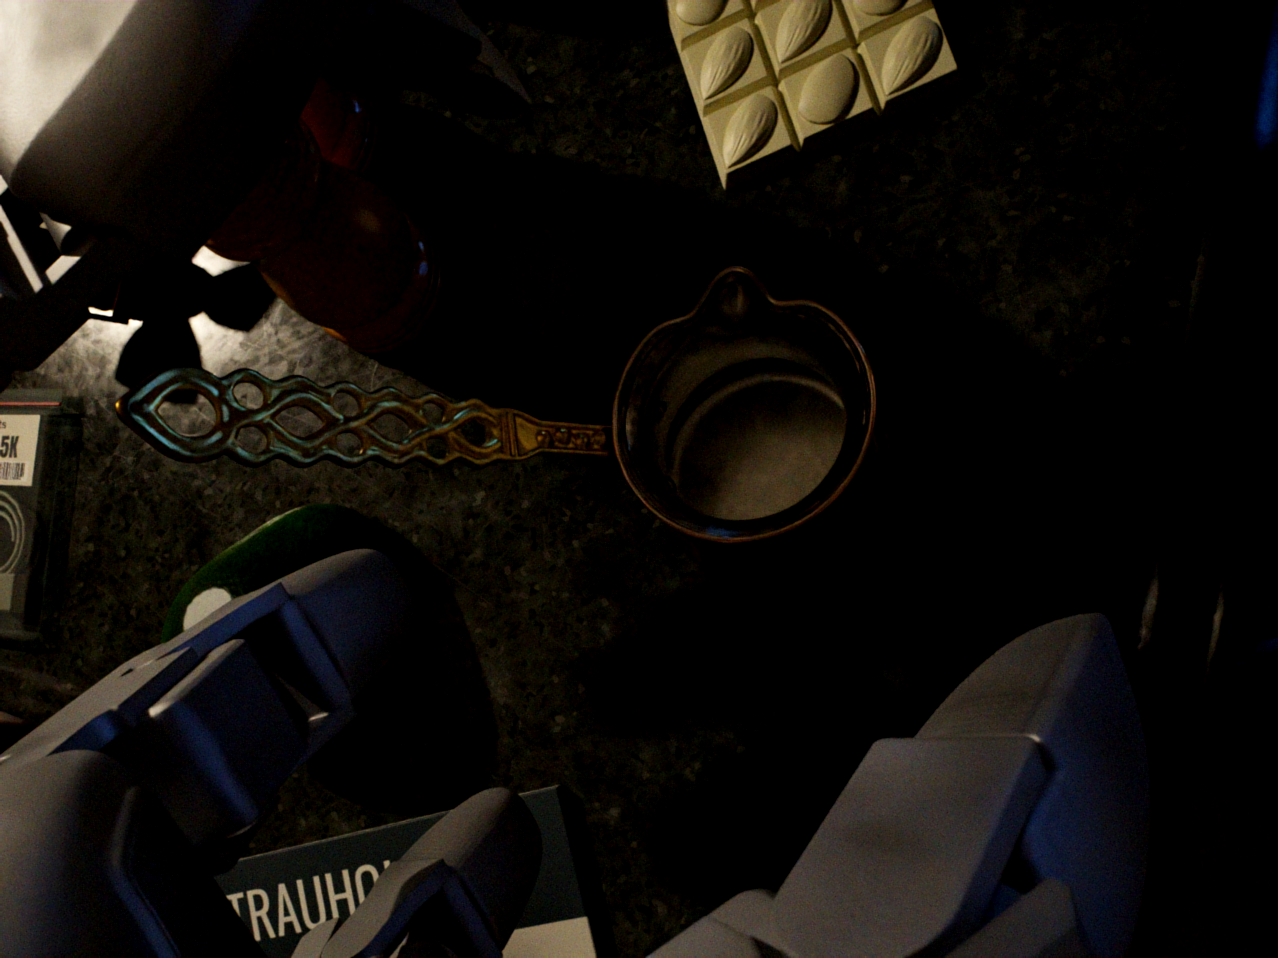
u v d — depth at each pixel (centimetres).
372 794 33.4
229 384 19.4
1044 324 27.3
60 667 38.7
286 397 19.9
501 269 33.4
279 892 33.7
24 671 39.4
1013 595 27.0
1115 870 7.8
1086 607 26.4
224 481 36.7
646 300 31.4
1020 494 27.2
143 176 17.7
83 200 17.8
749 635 29.4
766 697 29.1
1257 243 26.7
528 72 33.6
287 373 36.1
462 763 32.3
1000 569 27.2
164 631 31.0
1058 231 27.4
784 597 29.2
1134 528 26.1
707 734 29.6
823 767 28.4
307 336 35.9
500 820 18.2
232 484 36.5
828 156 29.8
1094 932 7.3
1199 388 26.5
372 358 34.9
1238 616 102.1
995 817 6.8
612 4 32.7
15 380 40.9
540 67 33.5
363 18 20.9
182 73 16.8
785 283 29.9
